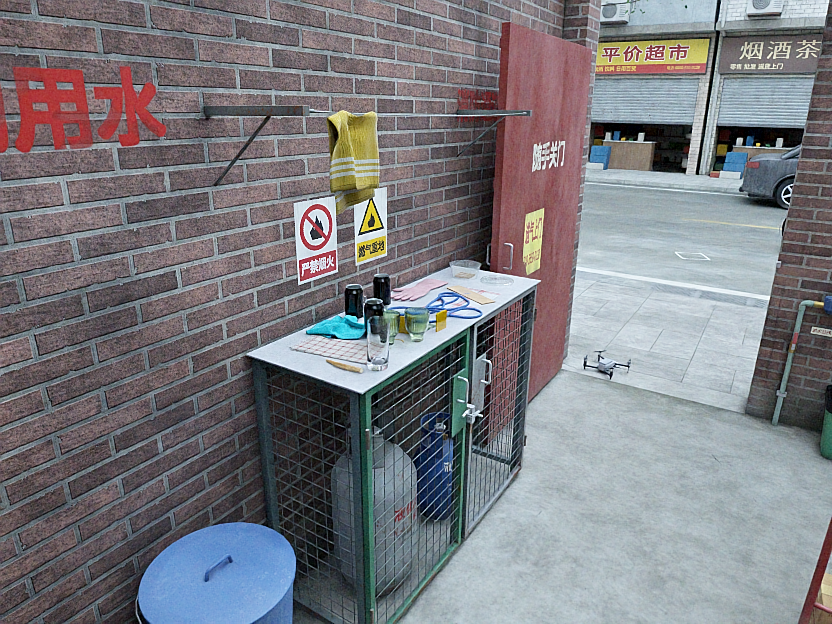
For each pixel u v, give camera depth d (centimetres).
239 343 170.7
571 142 328.5
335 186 145.0
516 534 242.5
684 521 250.4
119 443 142.7
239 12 149.3
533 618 201.4
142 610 135.2
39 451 126.0
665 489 272.1
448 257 270.9
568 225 351.2
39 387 123.6
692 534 242.4
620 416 338.3
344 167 144.8
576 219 362.8
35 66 111.5
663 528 246.1
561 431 322.0
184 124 142.0
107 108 125.2
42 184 116.8
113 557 146.7
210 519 173.3
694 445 308.7
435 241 257.9
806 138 289.2
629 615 202.6
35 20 109.9
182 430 158.6
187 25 137.5
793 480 278.5
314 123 180.3
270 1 157.0
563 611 204.4
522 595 211.3
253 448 183.6
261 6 154.8
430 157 241.5
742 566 224.7
